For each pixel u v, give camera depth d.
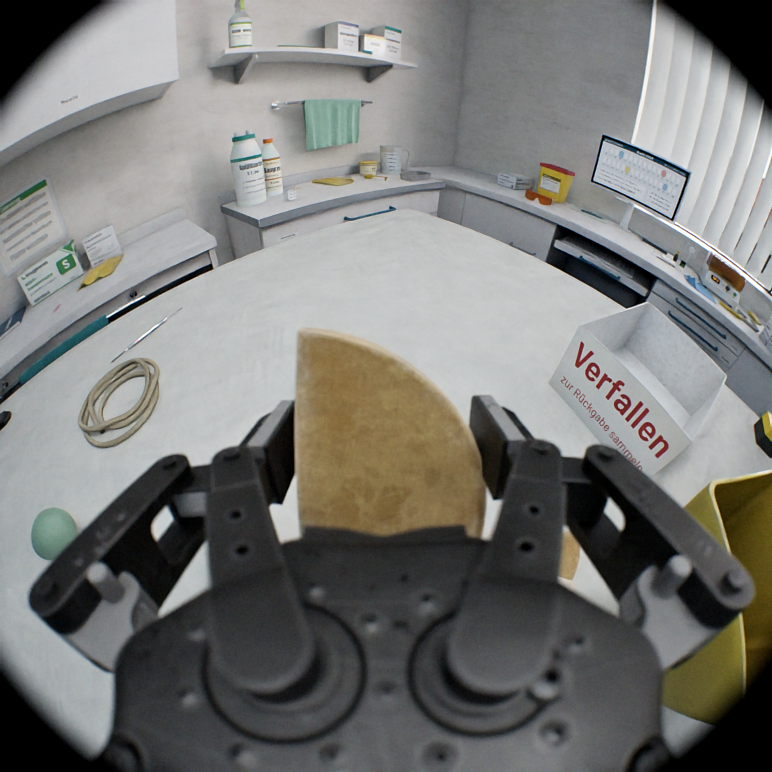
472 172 1.595
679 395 0.390
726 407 0.389
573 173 1.153
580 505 0.068
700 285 0.806
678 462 0.315
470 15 0.894
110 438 0.320
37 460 0.273
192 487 0.069
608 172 1.007
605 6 0.414
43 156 0.371
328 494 0.095
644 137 0.852
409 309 0.518
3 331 0.467
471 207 1.369
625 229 1.138
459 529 0.053
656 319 0.403
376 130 1.234
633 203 1.004
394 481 0.097
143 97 0.464
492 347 0.461
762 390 0.615
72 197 0.543
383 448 0.096
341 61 0.807
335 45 0.715
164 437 0.331
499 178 1.349
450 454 0.099
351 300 0.532
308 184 1.149
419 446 0.097
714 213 0.771
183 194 0.861
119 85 0.312
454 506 0.101
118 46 0.227
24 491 0.235
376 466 0.096
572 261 1.548
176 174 0.790
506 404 0.386
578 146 1.121
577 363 0.353
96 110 0.366
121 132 0.537
